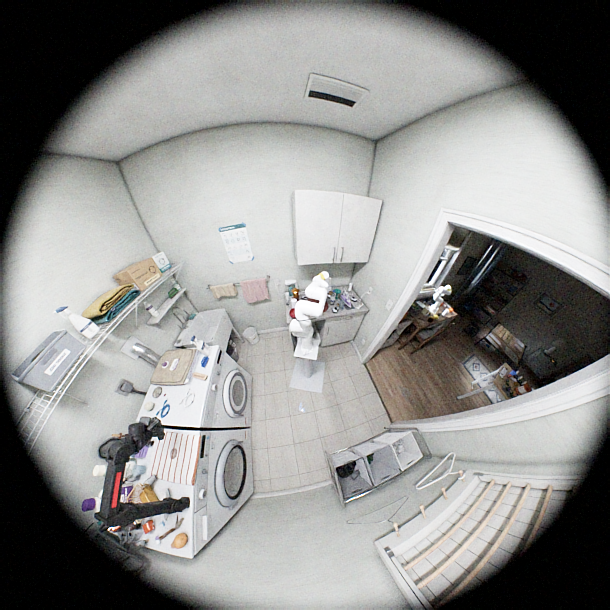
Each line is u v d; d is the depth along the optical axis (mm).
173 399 614
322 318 1429
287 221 1166
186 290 1339
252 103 332
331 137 683
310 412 1386
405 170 620
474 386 1360
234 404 972
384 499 404
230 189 824
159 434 301
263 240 1241
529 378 1088
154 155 398
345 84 233
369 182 1005
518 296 1572
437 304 1663
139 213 617
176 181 611
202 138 473
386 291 1191
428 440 673
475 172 268
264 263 1426
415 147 469
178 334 1180
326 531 276
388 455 726
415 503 286
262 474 839
